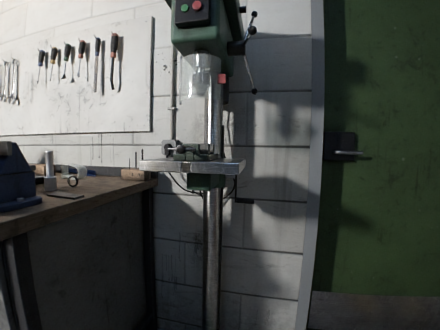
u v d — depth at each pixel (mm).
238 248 1040
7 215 434
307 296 974
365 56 977
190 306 1122
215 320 917
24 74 1264
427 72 910
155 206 1124
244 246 1029
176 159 596
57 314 577
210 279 891
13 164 495
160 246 1135
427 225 959
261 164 982
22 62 1263
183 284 1126
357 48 982
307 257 962
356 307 1067
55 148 1260
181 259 1112
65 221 621
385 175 997
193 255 1095
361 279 1055
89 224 720
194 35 578
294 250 975
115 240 864
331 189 1064
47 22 1219
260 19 933
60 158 1255
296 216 962
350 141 998
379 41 954
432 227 954
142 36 1051
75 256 657
